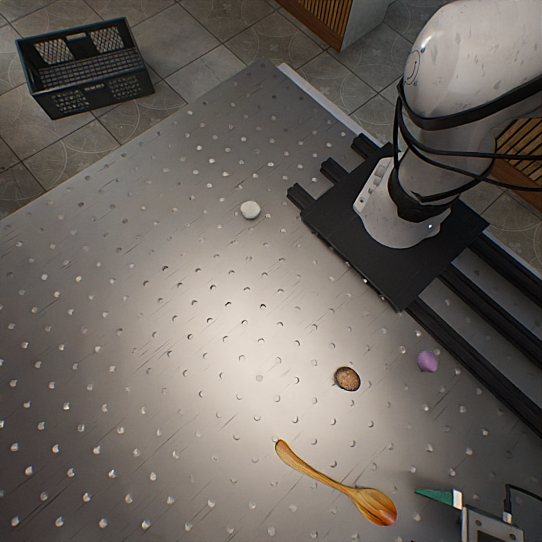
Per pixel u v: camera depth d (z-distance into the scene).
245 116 0.771
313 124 0.762
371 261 0.617
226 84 0.794
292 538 0.506
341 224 0.640
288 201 0.695
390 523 0.505
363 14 1.798
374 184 0.601
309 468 0.524
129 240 0.658
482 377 0.568
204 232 0.667
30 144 1.647
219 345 0.596
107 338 0.595
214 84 1.806
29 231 0.658
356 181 0.673
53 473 0.526
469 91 0.300
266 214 0.685
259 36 1.929
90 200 0.684
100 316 0.607
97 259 0.643
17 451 0.535
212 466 0.534
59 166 1.612
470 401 0.576
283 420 0.559
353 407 0.568
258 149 0.736
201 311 0.615
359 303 0.628
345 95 1.805
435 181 0.448
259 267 0.646
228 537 0.504
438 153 0.373
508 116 0.331
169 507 0.515
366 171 0.681
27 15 1.919
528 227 1.570
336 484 0.518
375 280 0.605
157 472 0.529
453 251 0.628
